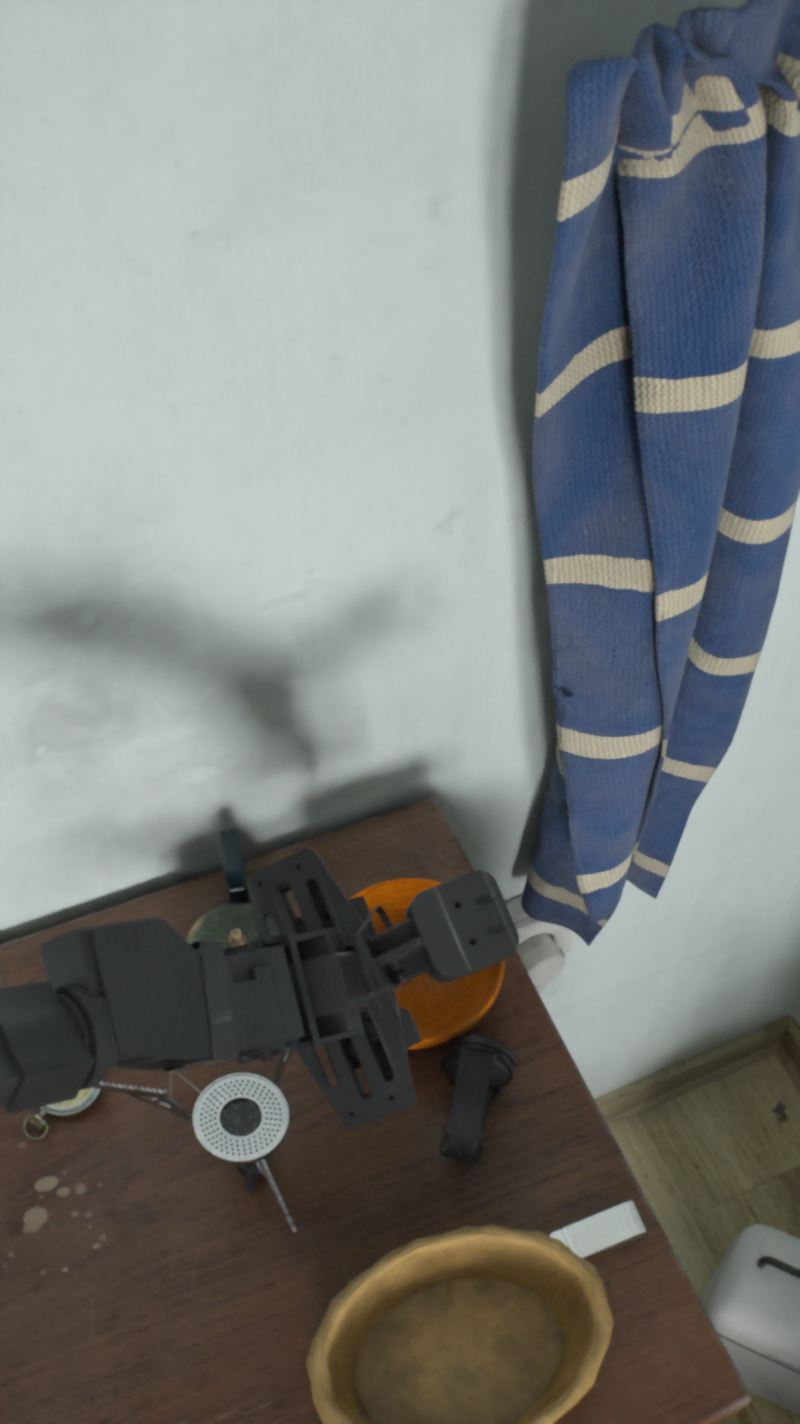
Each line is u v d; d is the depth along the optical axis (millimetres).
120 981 613
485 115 664
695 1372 806
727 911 1485
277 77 607
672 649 838
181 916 1005
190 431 741
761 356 731
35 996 601
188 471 761
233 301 690
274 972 674
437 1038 889
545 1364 805
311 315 716
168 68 583
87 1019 596
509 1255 823
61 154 594
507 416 824
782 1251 1470
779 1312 1429
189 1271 849
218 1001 643
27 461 713
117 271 651
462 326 760
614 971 1483
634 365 708
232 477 777
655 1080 1774
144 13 559
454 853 1035
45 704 850
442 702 1008
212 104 605
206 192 638
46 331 660
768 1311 1430
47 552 763
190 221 646
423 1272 824
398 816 1055
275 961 677
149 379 706
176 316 684
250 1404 799
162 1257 855
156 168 618
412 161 668
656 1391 800
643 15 651
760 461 793
